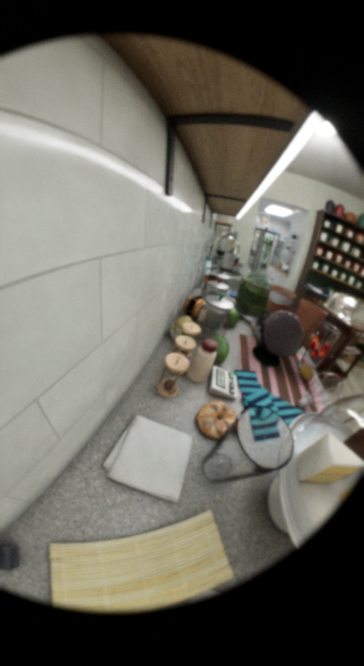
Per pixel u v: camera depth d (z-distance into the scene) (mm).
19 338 103
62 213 99
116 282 189
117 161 119
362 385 920
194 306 605
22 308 99
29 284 98
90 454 247
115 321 216
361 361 1147
